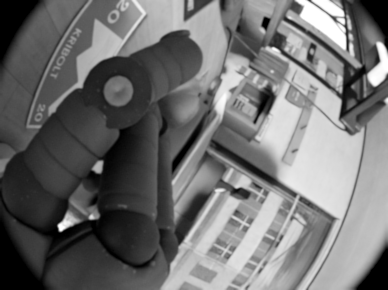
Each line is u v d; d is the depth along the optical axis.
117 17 0.128
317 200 1.509
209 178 0.797
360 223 1.170
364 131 1.786
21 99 0.086
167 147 0.084
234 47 1.909
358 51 2.405
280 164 1.580
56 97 0.121
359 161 1.663
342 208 1.498
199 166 0.803
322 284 1.091
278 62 1.716
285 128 1.680
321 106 1.801
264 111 1.429
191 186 0.783
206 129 0.317
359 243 1.024
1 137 0.078
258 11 0.767
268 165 1.570
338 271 1.035
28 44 0.068
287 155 1.563
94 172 0.107
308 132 1.693
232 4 0.294
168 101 0.248
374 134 1.548
